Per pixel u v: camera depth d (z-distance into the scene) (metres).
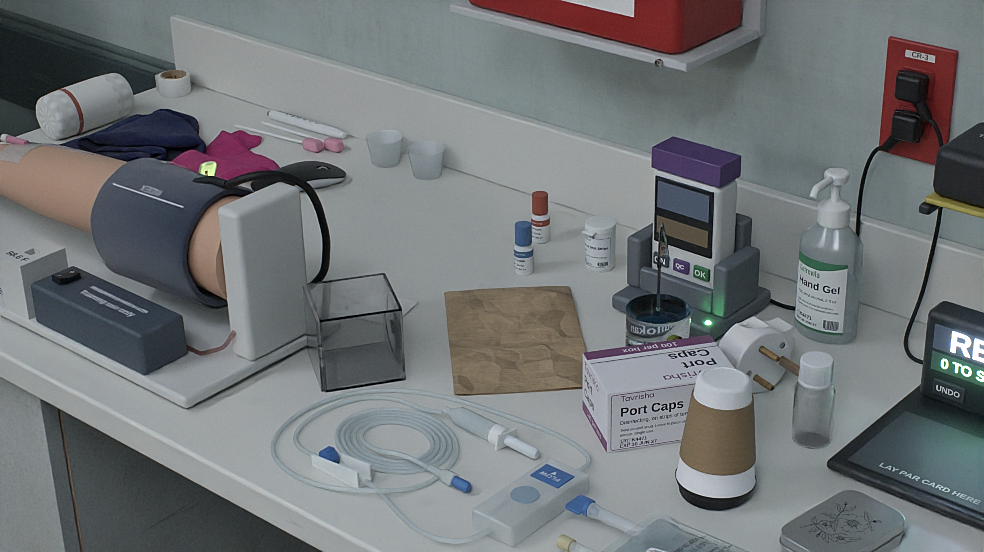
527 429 1.487
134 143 2.043
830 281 1.579
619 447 1.450
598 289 1.725
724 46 1.612
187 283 1.566
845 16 1.596
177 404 1.539
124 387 1.569
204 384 1.539
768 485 1.401
